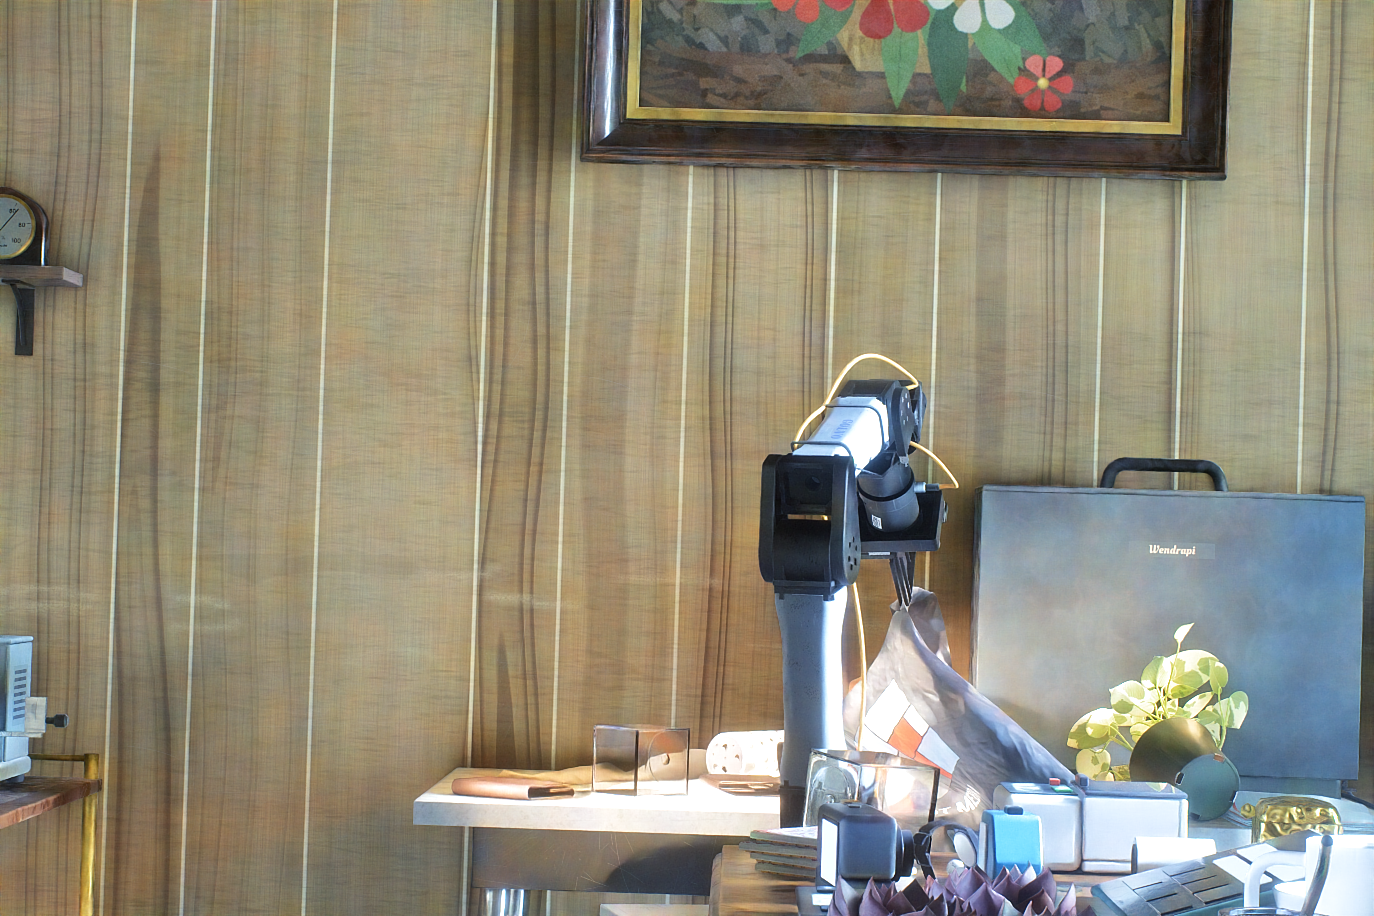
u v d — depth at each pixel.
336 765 3.808
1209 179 3.787
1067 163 3.767
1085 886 2.335
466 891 3.801
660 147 3.783
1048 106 3.803
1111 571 3.560
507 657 3.807
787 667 2.967
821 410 3.094
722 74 3.812
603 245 3.818
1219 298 3.801
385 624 3.811
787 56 3.810
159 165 3.832
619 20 3.803
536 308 3.818
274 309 3.824
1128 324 3.802
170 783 3.812
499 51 3.827
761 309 3.812
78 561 3.821
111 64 3.836
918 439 3.217
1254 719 3.546
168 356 3.826
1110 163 3.767
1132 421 3.799
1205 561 3.554
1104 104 3.802
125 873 3.810
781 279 3.812
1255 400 3.797
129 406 3.825
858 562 2.973
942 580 3.799
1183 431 3.797
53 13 3.839
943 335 3.806
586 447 3.812
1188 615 3.554
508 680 3.807
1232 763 3.547
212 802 3.810
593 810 3.301
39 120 3.836
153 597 3.818
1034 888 1.380
